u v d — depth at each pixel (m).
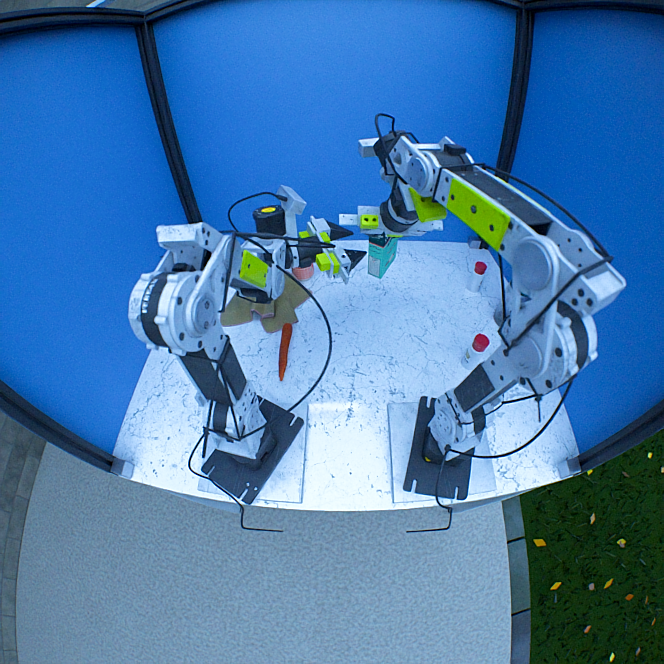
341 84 0.625
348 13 0.457
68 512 1.061
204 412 0.410
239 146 0.771
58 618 0.550
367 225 0.473
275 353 0.720
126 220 0.612
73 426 0.430
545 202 0.594
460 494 0.443
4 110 0.184
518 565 0.936
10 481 0.935
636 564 0.632
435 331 0.736
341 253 0.571
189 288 0.262
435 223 0.516
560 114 0.432
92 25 0.263
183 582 0.916
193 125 0.704
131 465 0.510
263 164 0.822
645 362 0.307
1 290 0.276
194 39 0.490
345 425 0.585
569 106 0.390
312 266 0.875
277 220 0.500
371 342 0.726
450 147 0.283
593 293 0.147
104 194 0.515
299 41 0.526
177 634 0.709
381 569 0.978
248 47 0.532
